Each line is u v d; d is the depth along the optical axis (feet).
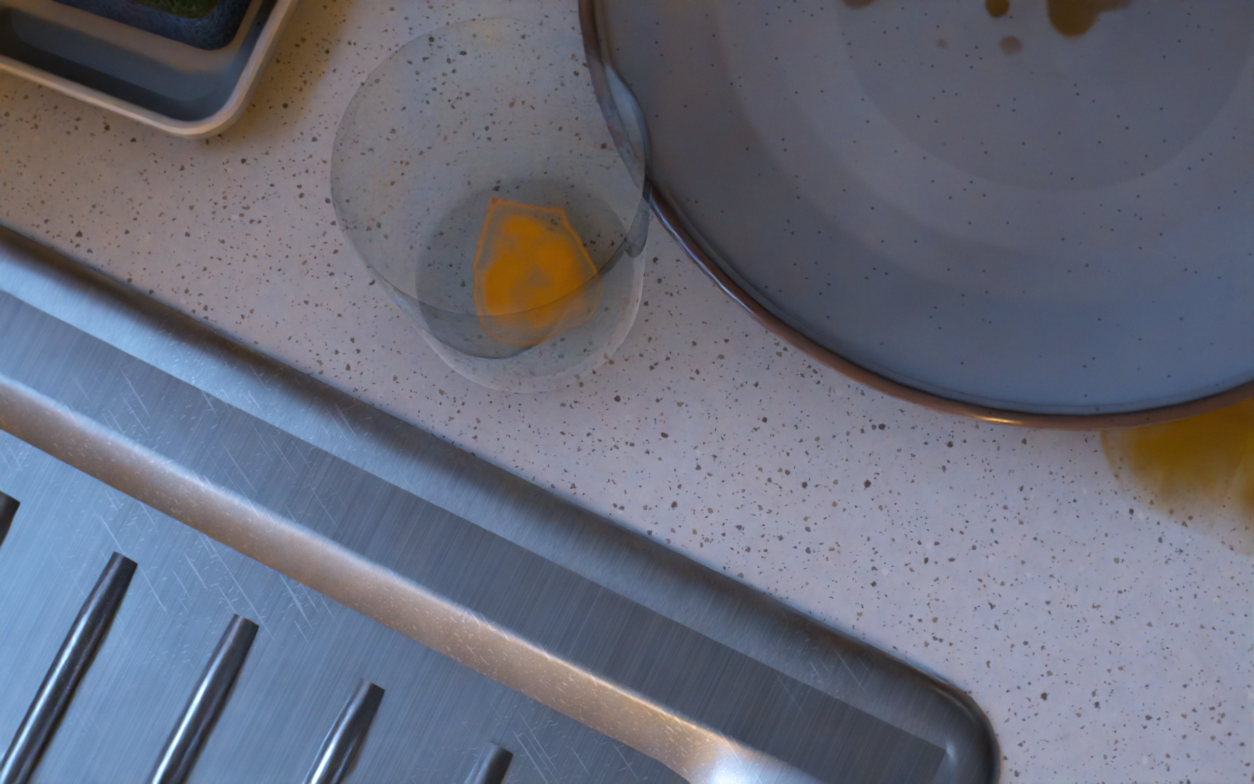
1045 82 1.927
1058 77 1.928
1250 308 1.841
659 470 1.883
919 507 1.868
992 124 1.919
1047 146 1.913
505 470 1.888
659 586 1.848
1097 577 1.848
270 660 1.878
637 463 1.885
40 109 1.983
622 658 1.838
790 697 1.825
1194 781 1.804
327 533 1.872
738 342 1.908
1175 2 1.942
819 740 1.816
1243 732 1.813
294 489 1.882
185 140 1.971
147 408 1.903
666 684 1.832
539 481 1.885
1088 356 1.834
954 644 1.839
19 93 1.988
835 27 1.946
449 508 1.873
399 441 1.886
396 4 1.995
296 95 1.977
